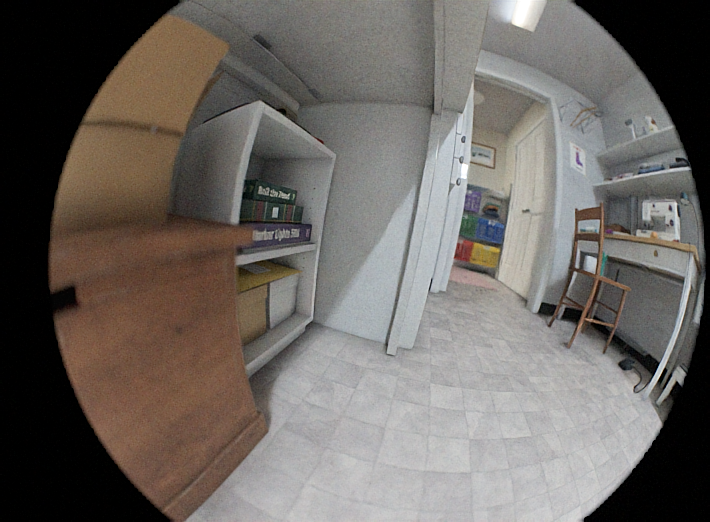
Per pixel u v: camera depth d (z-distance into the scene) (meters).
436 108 0.477
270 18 0.156
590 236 0.738
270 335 0.515
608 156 0.778
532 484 0.145
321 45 0.299
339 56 0.352
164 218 0.140
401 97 0.549
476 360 0.685
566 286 0.993
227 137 0.270
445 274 1.537
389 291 0.706
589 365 0.560
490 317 1.157
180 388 0.122
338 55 0.347
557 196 1.168
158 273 0.108
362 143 0.645
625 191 0.675
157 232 0.094
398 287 0.697
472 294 1.636
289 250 0.496
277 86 0.482
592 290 0.690
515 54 0.873
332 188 0.693
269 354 0.506
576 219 0.901
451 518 0.127
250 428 0.231
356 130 0.641
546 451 0.224
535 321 1.159
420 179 0.626
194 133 0.295
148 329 0.094
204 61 0.083
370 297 0.724
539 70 0.904
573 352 0.710
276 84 0.473
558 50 0.468
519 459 0.234
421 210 0.576
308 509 0.139
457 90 0.433
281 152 0.537
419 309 0.693
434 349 0.744
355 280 0.727
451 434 0.352
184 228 0.128
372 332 0.745
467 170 1.374
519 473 0.193
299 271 0.615
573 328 1.055
